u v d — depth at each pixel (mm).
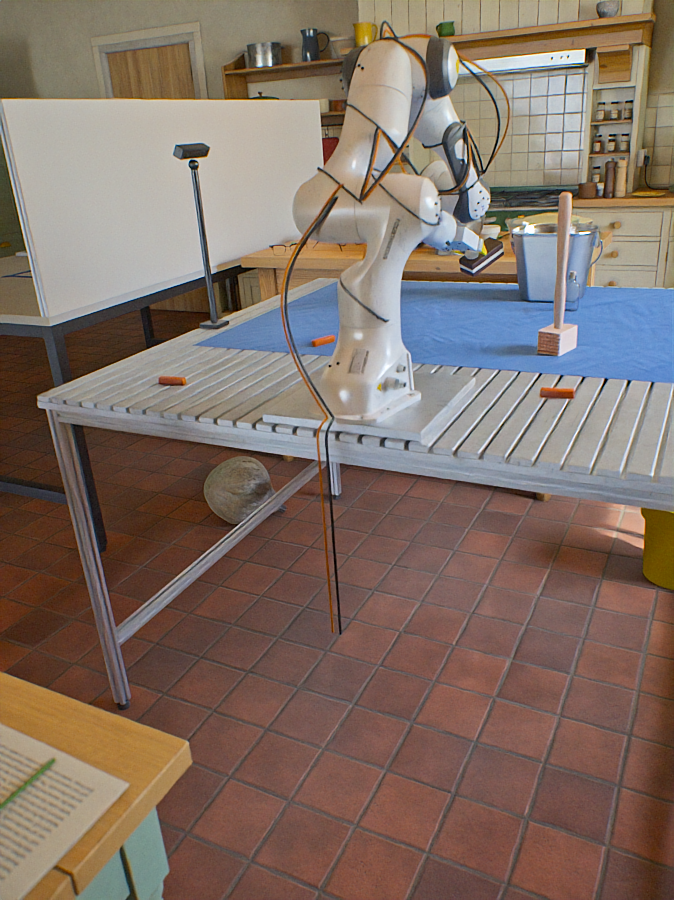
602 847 1477
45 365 5006
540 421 1269
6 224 5937
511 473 1166
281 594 2354
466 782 1642
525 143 4568
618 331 1752
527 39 3930
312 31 4725
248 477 2675
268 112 3219
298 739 1788
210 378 1612
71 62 5826
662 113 4187
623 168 3952
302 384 1534
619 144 4205
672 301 1988
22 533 2834
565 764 1670
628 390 1382
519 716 1813
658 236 3923
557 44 3896
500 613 2194
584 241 1968
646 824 1518
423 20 4160
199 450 3479
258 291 5187
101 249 2451
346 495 2960
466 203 1662
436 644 2082
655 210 3882
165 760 772
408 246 1241
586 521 2656
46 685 2024
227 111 2960
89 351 5274
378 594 2321
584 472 1101
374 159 1212
